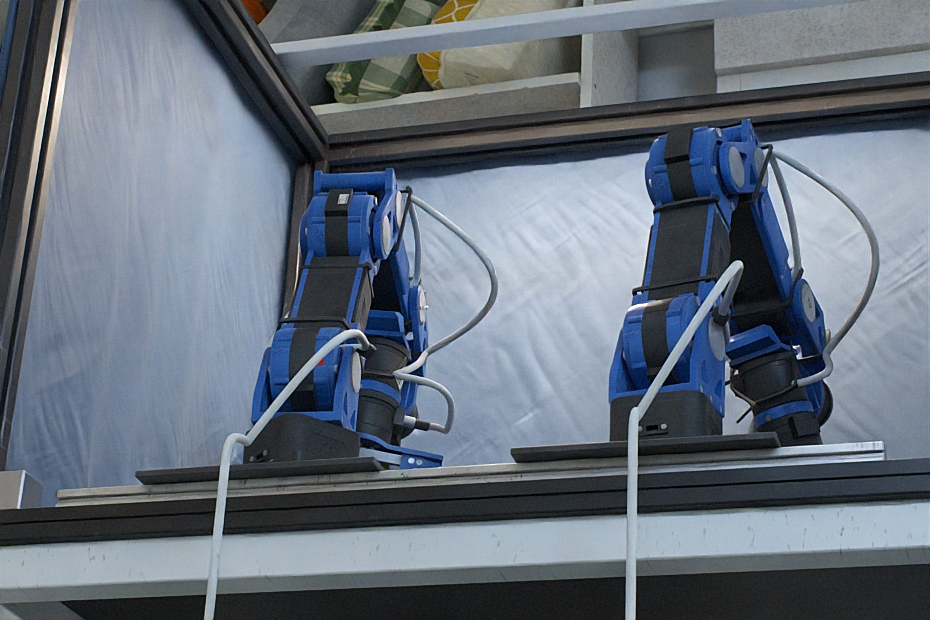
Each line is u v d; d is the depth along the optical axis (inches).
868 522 59.40
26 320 72.16
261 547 64.55
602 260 99.48
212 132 94.64
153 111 89.06
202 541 65.23
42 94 74.67
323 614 72.18
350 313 72.96
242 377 96.31
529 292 99.81
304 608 71.67
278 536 64.55
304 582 64.38
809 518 59.95
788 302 76.22
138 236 86.58
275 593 70.33
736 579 66.54
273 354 70.18
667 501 60.99
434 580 63.55
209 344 93.26
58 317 78.82
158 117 89.39
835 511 59.82
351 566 63.40
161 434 86.95
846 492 59.57
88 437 79.94
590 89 131.56
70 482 78.19
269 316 100.19
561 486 62.11
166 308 88.68
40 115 74.39
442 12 134.48
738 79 136.57
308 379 69.79
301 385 69.83
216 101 95.42
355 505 63.86
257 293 98.86
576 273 99.69
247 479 65.84
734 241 75.84
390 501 63.50
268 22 138.42
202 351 92.15
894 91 97.34
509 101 133.94
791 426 75.69
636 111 100.49
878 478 59.48
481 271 101.10
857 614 69.11
